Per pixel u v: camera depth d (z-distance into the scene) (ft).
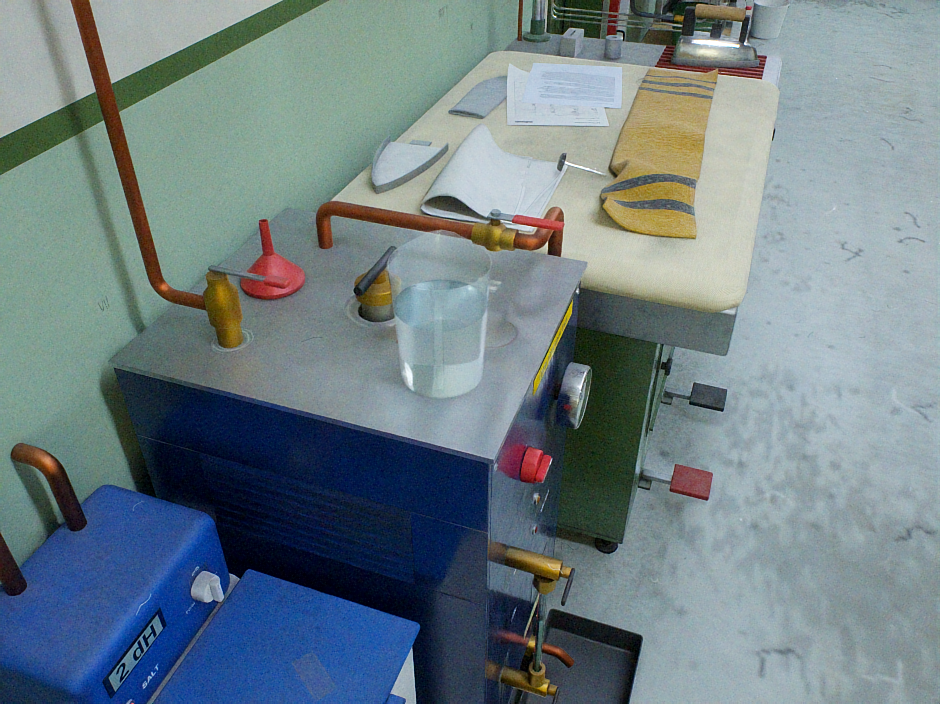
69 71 3.017
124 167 3.064
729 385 8.004
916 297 9.246
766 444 7.345
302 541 3.631
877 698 5.424
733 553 6.375
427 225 3.775
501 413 3.093
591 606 5.988
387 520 3.331
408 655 3.439
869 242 10.234
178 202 3.759
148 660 3.137
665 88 6.109
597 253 4.216
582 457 5.807
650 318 4.175
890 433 7.463
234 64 3.939
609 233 4.382
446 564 3.374
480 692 3.866
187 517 3.360
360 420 3.061
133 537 3.277
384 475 3.178
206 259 4.053
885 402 7.806
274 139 4.406
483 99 5.861
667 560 6.320
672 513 6.699
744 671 5.578
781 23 16.802
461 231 3.730
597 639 5.728
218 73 3.838
